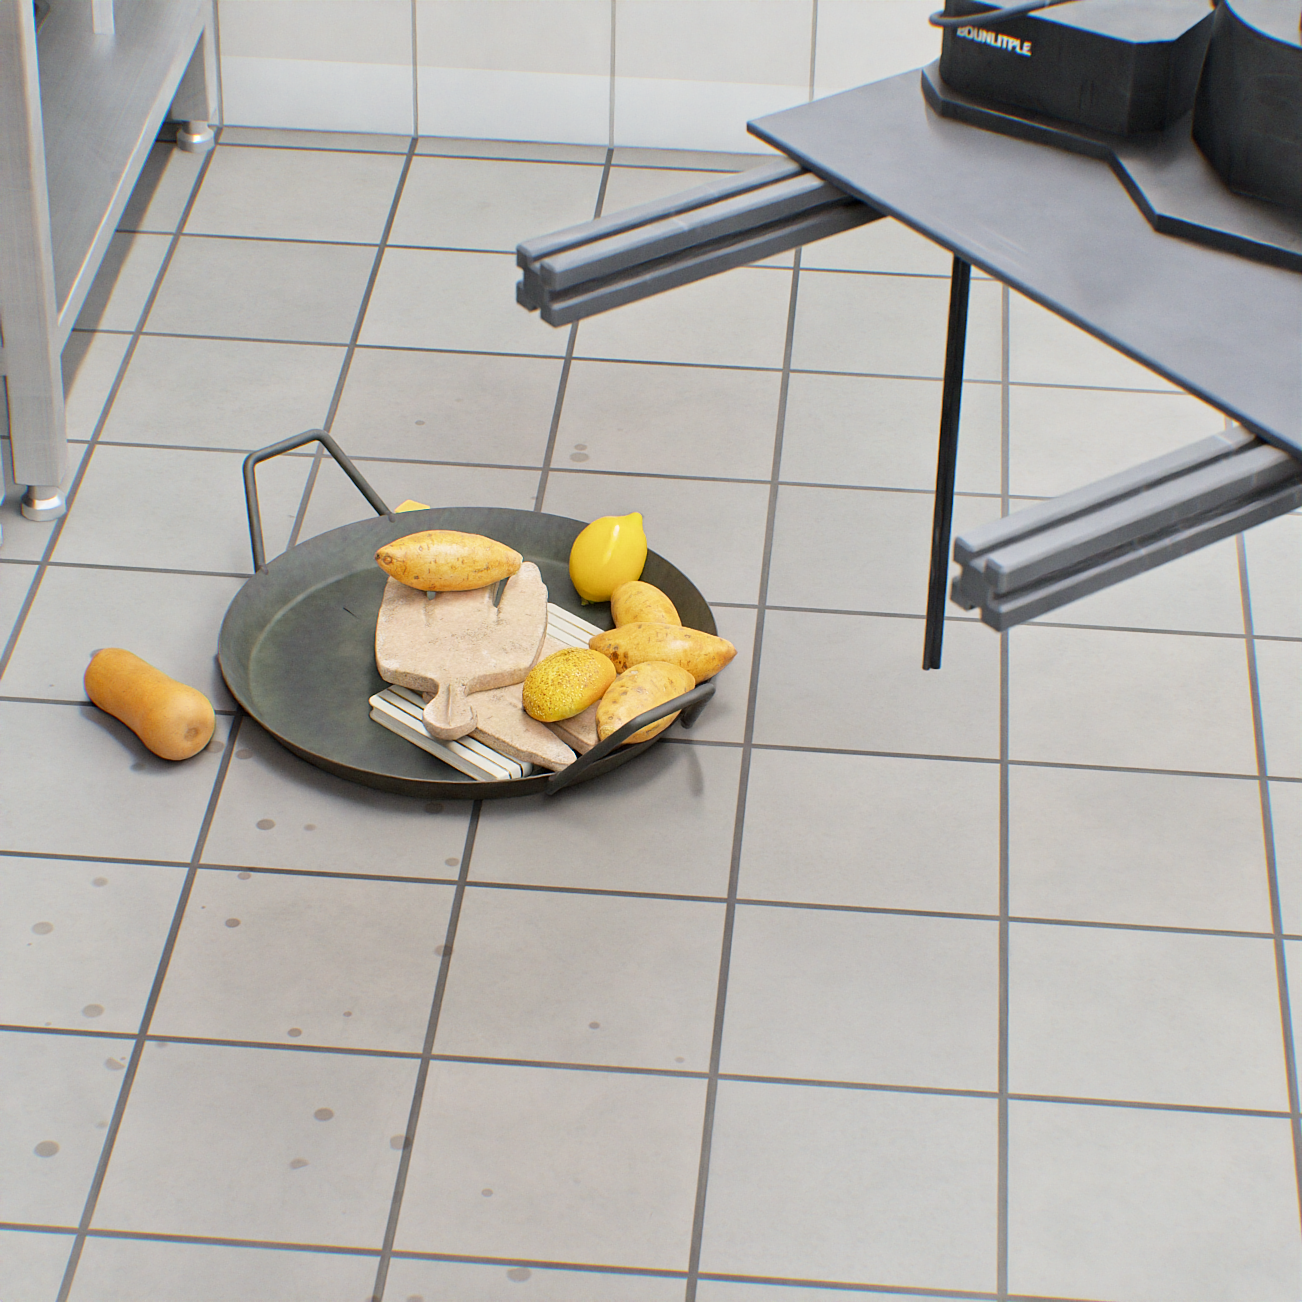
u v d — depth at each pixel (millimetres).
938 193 1639
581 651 2870
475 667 2903
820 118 1700
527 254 1600
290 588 3066
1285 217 1607
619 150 3781
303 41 3748
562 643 2971
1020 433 3323
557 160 3760
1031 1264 2428
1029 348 3453
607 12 3703
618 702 2826
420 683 2902
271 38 3749
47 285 3052
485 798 2840
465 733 2855
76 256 3206
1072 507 1433
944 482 1993
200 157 3750
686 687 2872
